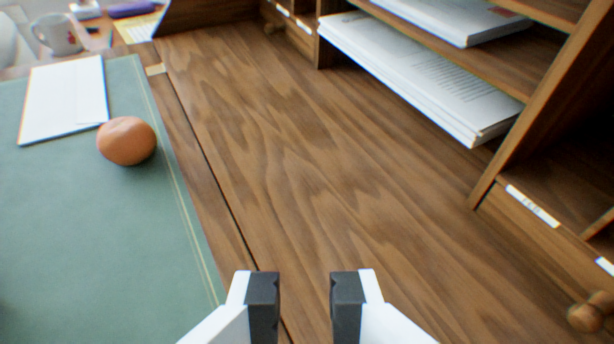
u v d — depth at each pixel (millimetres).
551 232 279
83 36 1015
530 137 285
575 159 324
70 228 332
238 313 87
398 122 462
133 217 343
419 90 346
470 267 308
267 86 524
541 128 284
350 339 96
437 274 302
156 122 455
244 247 320
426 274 302
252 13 704
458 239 329
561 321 274
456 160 409
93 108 467
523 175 308
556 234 276
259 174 388
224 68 562
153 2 1142
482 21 337
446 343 261
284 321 272
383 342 85
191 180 380
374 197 366
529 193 292
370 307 89
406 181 383
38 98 486
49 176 382
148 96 499
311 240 326
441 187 378
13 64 986
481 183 329
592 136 350
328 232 333
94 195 363
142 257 310
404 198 365
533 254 303
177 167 394
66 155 407
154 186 373
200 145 436
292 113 474
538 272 305
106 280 294
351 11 493
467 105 323
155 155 408
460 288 293
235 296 94
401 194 369
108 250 315
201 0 638
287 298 285
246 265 306
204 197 363
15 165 394
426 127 455
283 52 606
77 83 513
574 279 275
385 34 437
